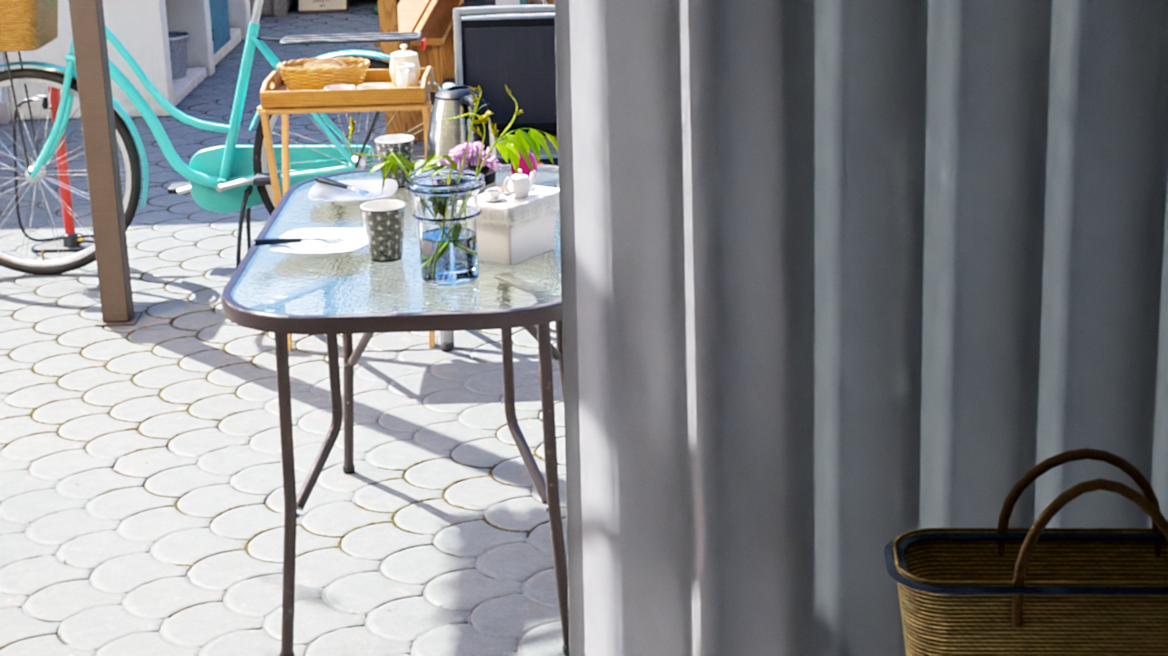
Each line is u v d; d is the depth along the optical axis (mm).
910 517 2509
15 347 5933
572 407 2532
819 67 2445
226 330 6029
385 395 5413
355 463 4932
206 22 10178
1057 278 2546
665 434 2475
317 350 5811
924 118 2386
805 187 2422
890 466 2502
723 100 2480
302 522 4585
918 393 2478
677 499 2486
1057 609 2162
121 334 6023
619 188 2471
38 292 6494
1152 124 2364
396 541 4461
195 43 10204
